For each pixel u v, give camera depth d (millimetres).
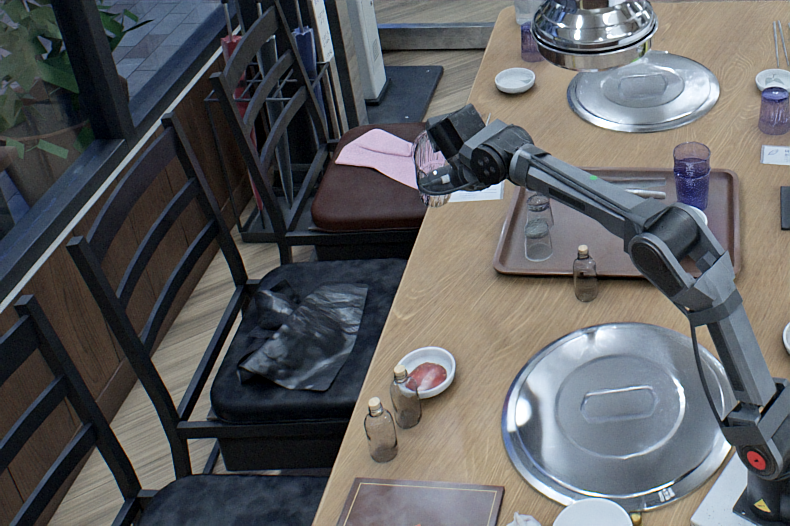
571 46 1142
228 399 1884
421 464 1416
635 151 2079
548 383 1521
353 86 3278
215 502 1685
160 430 2400
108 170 2473
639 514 1315
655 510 1335
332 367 1938
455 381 1549
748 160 2034
